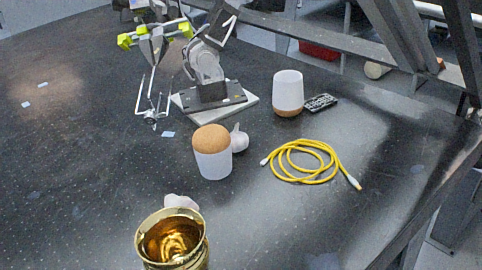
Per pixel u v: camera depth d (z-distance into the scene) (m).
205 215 0.705
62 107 1.089
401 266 1.062
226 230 0.672
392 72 2.632
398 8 0.678
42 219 0.732
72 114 1.052
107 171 0.835
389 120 0.903
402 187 0.722
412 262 1.130
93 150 0.904
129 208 0.737
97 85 1.186
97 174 0.830
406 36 0.755
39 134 0.983
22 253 0.667
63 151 0.911
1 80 1.290
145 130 0.956
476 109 0.926
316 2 4.433
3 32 4.627
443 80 0.869
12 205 0.771
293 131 0.899
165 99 1.079
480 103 0.878
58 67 1.328
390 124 0.890
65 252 0.662
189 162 0.837
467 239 1.625
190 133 0.929
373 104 0.966
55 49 1.477
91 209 0.744
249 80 1.132
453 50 2.134
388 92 1.007
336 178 0.756
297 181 0.758
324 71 1.136
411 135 0.850
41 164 0.877
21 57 1.447
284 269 0.599
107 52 1.401
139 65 1.284
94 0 3.116
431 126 0.870
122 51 1.397
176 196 0.688
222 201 0.730
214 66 0.943
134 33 0.811
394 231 0.641
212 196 0.744
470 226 1.672
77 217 0.729
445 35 2.731
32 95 1.170
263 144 0.868
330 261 0.604
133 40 0.812
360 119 0.917
